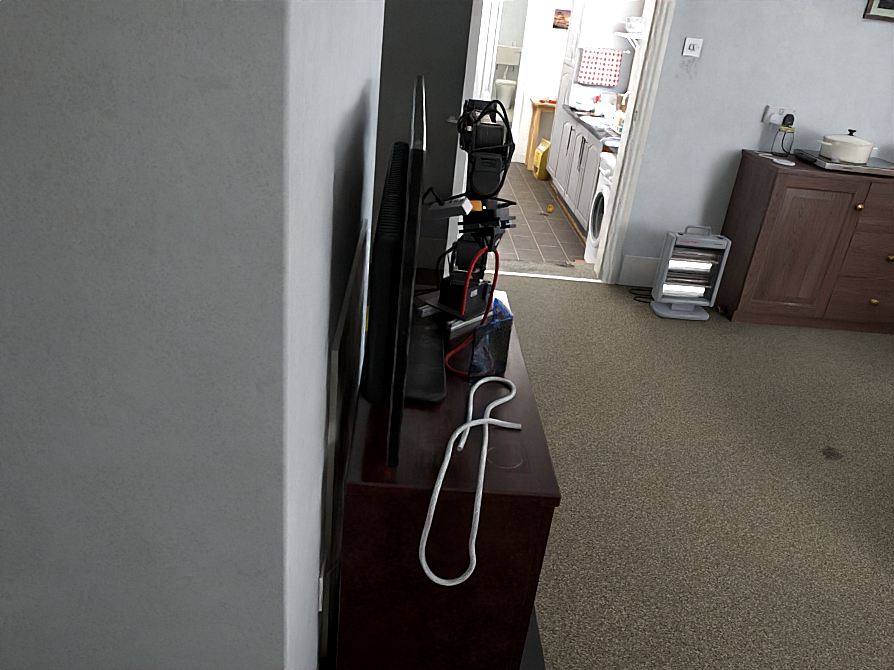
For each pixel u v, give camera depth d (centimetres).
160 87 59.1
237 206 63.8
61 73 58.4
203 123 60.5
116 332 69.0
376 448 126.7
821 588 193.2
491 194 144.8
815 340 349.4
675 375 300.1
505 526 124.0
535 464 127.2
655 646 170.1
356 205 154.8
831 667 169.1
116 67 58.3
